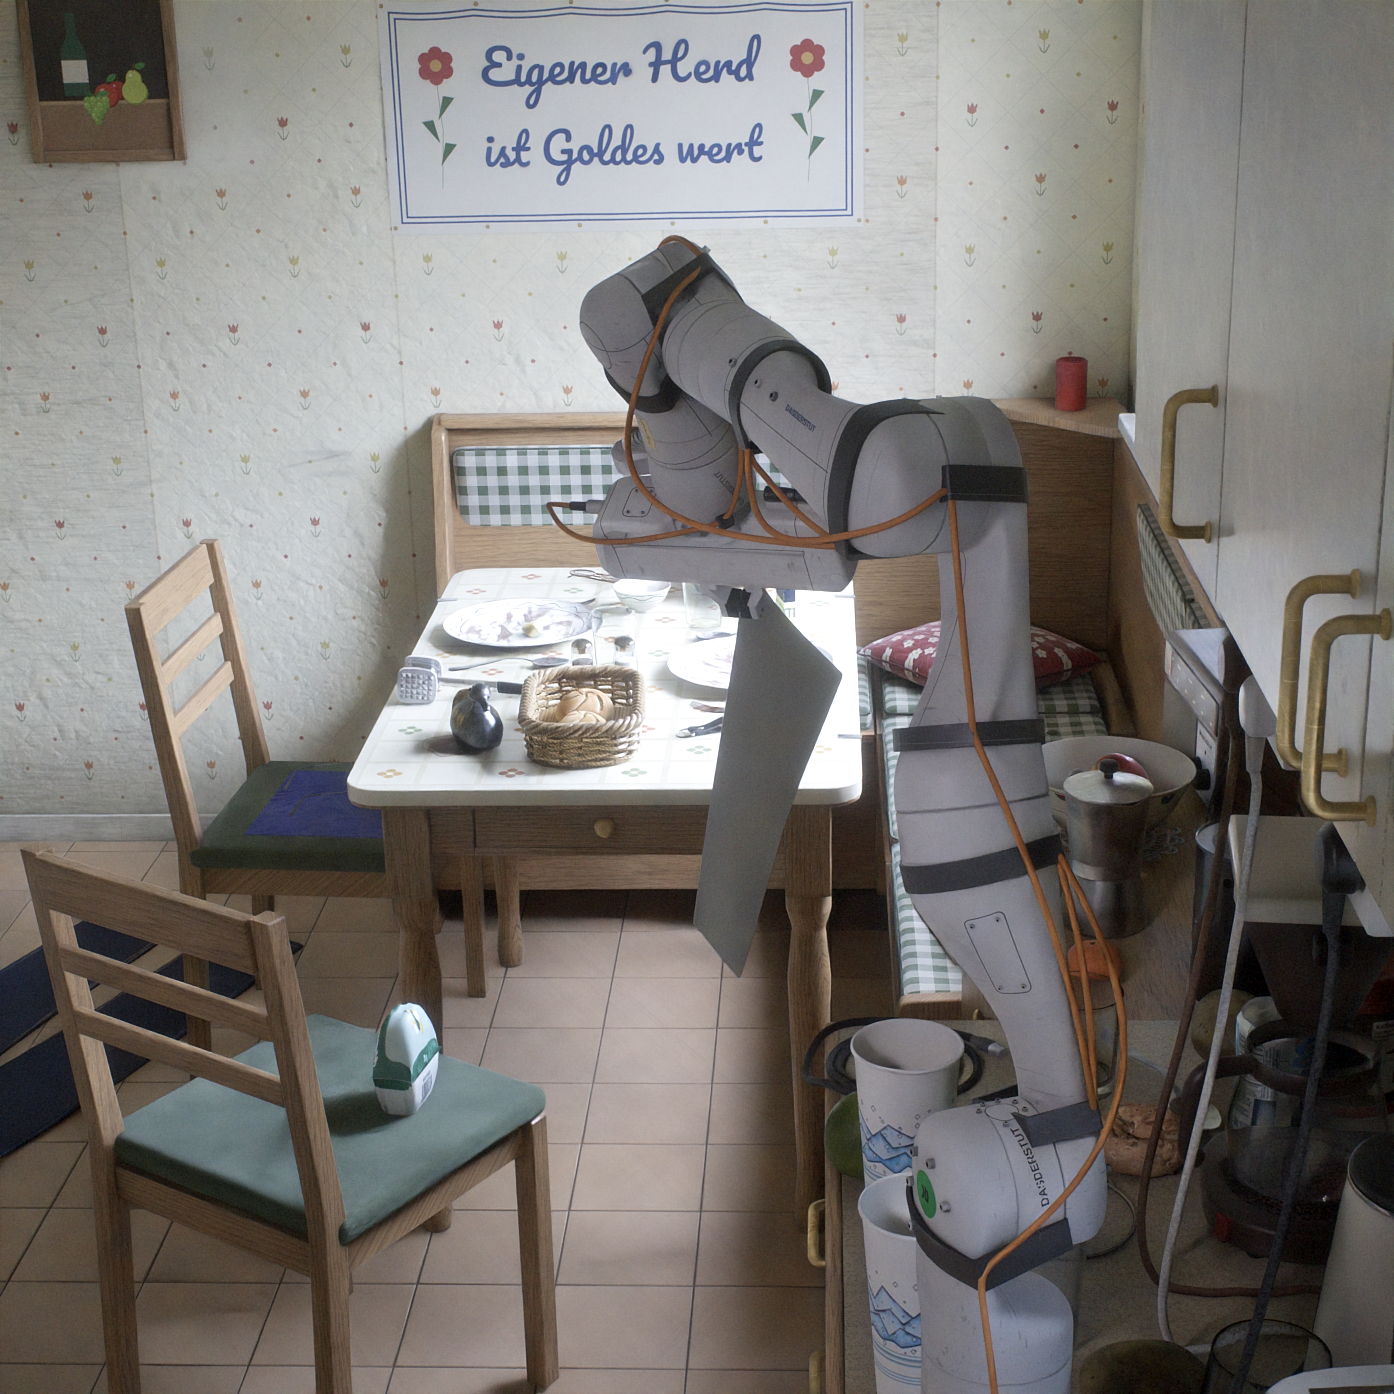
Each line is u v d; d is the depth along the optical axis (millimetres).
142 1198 2979
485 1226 3599
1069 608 4787
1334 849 1303
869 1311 1799
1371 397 1155
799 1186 3538
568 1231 3580
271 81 4535
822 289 4619
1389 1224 1523
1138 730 4331
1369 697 1163
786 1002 4286
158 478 4814
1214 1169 1920
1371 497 1156
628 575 1830
